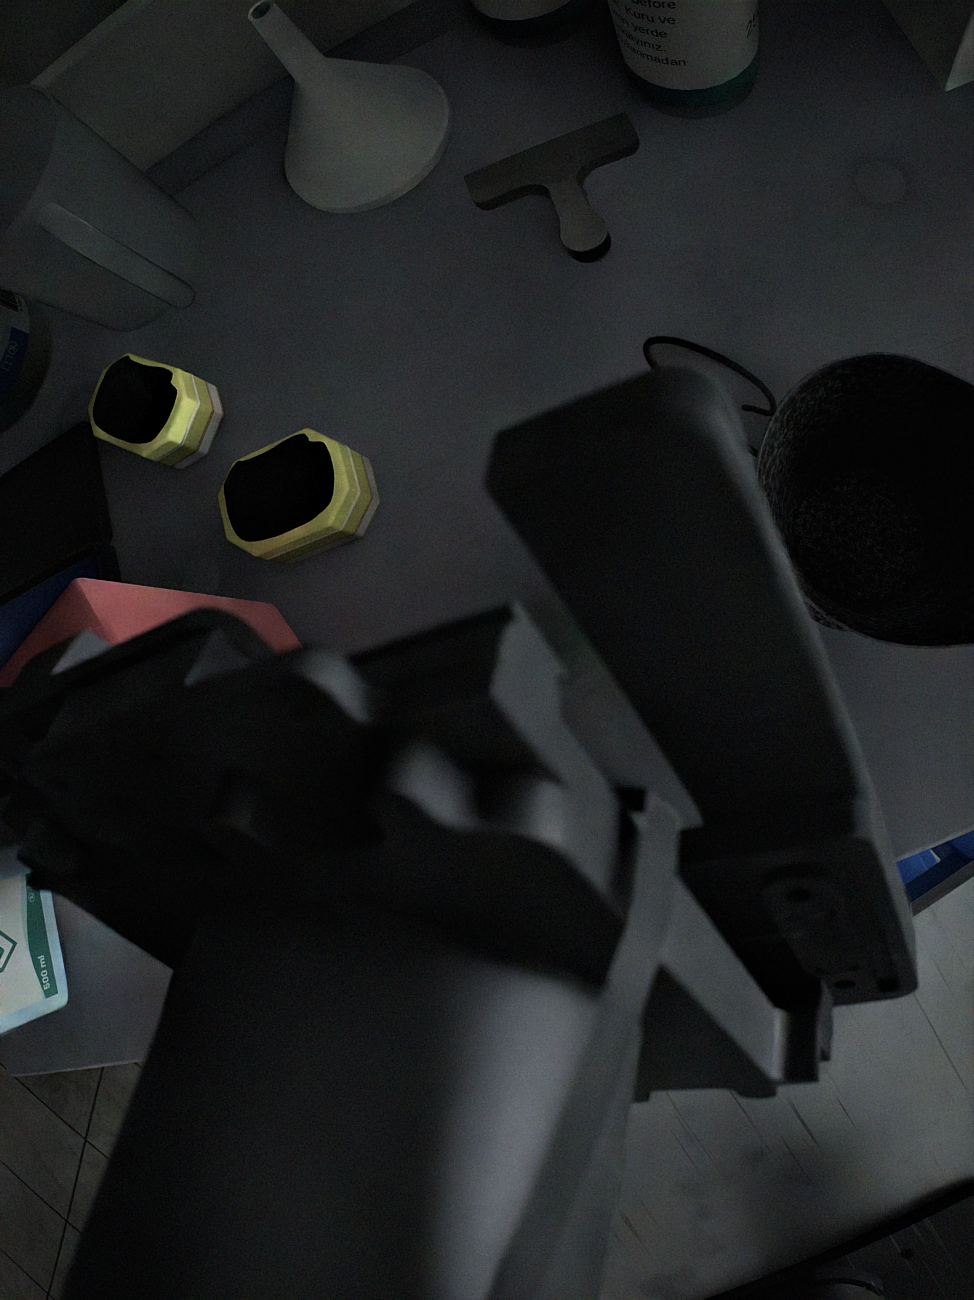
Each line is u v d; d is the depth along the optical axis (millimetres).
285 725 68
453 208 345
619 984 63
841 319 293
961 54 252
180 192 397
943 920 321
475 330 342
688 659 78
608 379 324
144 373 357
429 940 76
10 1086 1637
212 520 383
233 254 383
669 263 315
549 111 331
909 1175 319
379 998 72
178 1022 77
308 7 334
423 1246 58
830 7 288
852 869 91
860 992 112
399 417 353
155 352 397
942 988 320
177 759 76
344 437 361
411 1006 72
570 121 328
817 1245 332
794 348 300
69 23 320
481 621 67
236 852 76
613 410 65
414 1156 63
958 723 281
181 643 85
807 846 86
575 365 328
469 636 66
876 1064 328
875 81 284
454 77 346
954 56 254
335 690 64
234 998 75
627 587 73
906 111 280
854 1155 329
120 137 371
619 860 71
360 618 358
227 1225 58
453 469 345
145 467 397
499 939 78
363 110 316
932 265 280
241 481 338
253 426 376
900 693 288
